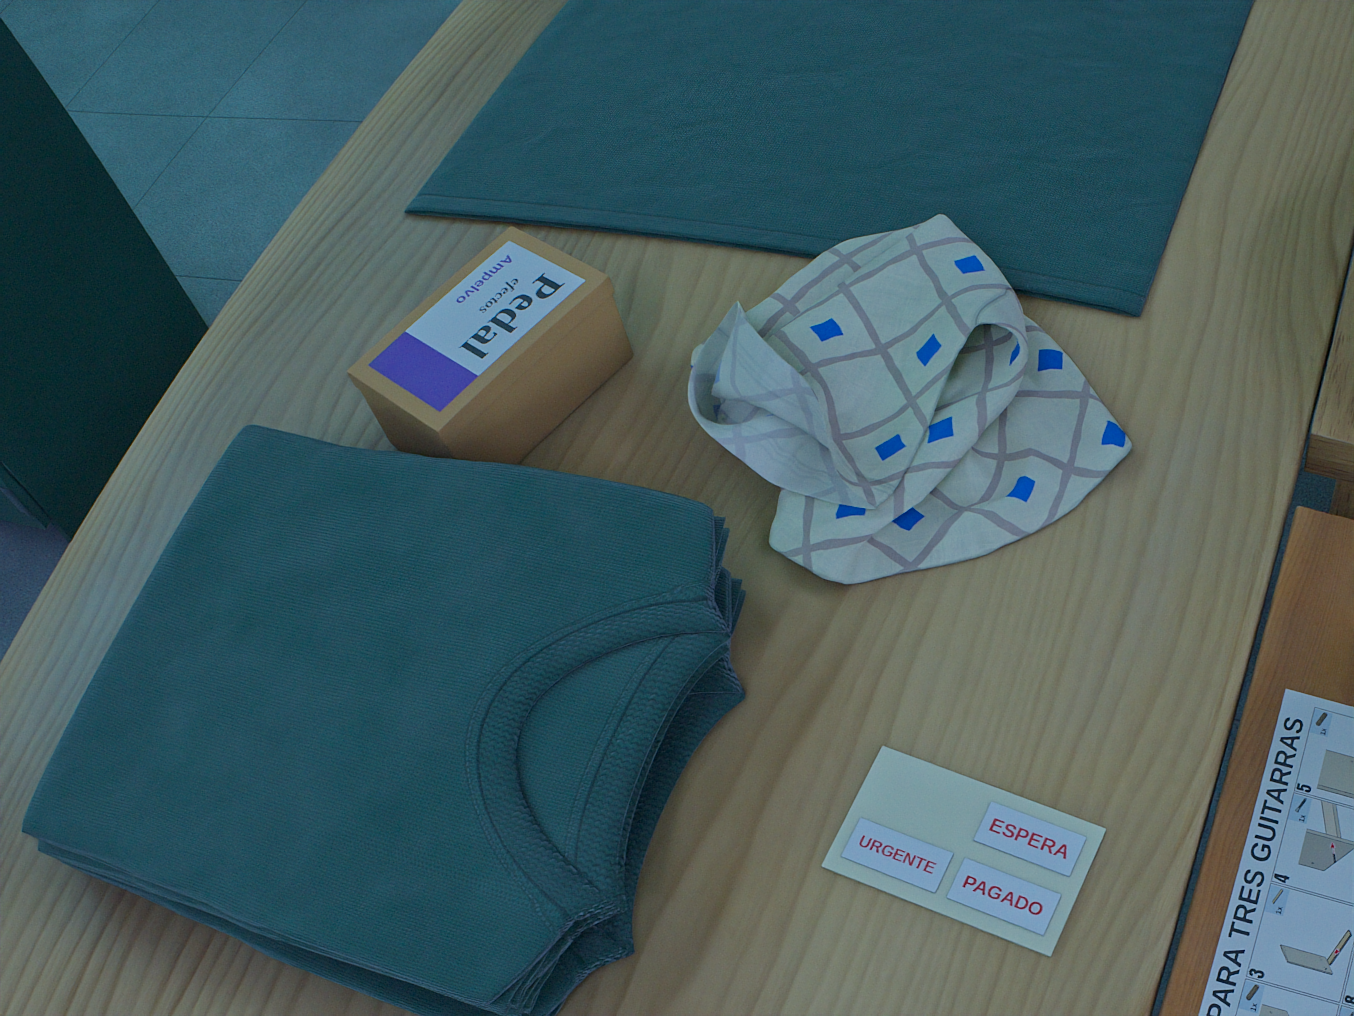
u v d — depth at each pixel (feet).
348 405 2.841
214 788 2.287
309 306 2.976
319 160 7.302
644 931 2.354
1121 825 2.377
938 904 2.336
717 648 2.440
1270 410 2.681
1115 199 2.902
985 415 2.575
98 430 6.251
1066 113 3.022
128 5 8.242
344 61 7.683
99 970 2.386
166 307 6.421
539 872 2.205
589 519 2.433
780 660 2.528
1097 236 2.860
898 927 2.332
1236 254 2.844
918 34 3.169
